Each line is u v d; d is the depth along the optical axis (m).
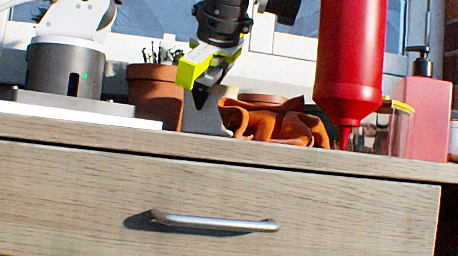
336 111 0.599
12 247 0.468
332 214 0.534
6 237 0.467
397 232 0.549
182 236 0.502
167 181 0.499
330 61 0.593
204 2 0.669
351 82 0.581
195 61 0.638
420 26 1.202
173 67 0.845
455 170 0.567
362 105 0.586
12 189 0.469
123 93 0.955
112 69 0.951
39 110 0.542
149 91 0.848
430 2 1.206
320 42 0.610
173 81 0.846
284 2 0.641
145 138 0.497
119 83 0.954
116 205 0.489
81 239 0.482
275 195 0.521
